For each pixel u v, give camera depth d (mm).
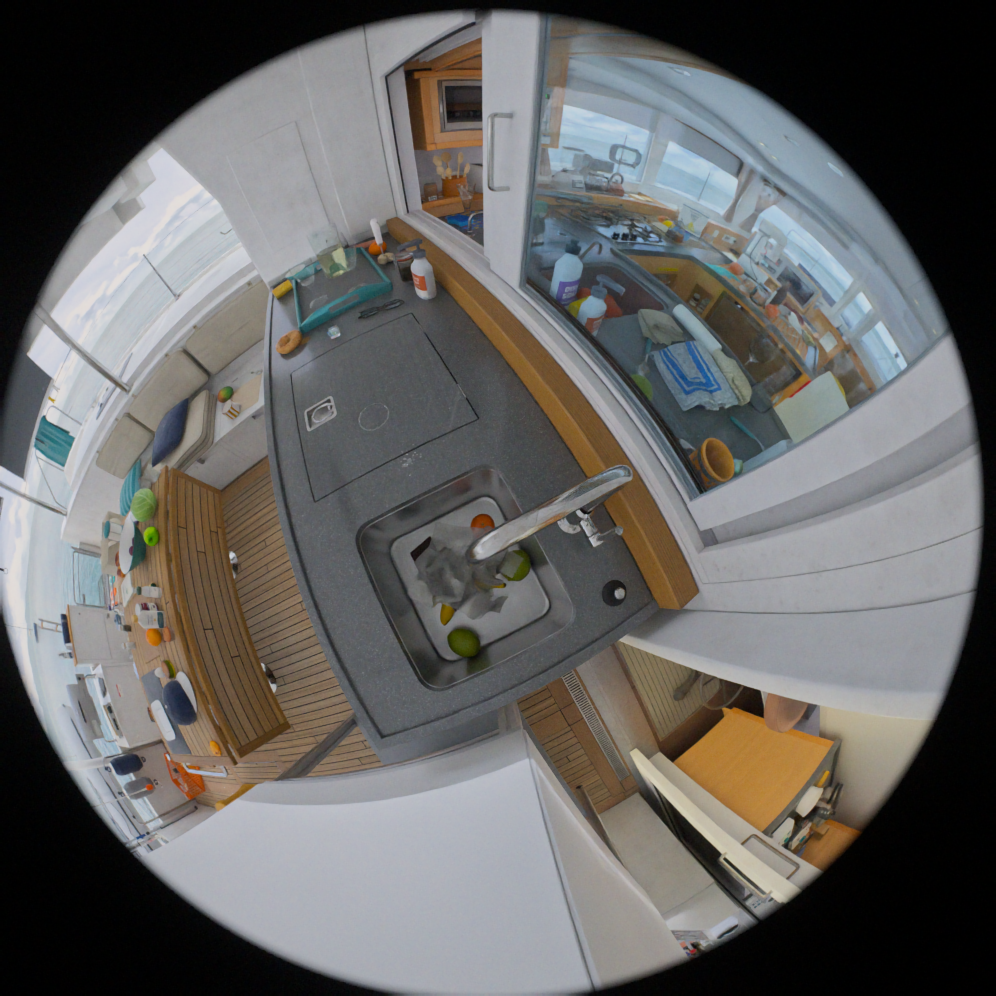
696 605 392
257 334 1131
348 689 386
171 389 936
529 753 358
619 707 1144
